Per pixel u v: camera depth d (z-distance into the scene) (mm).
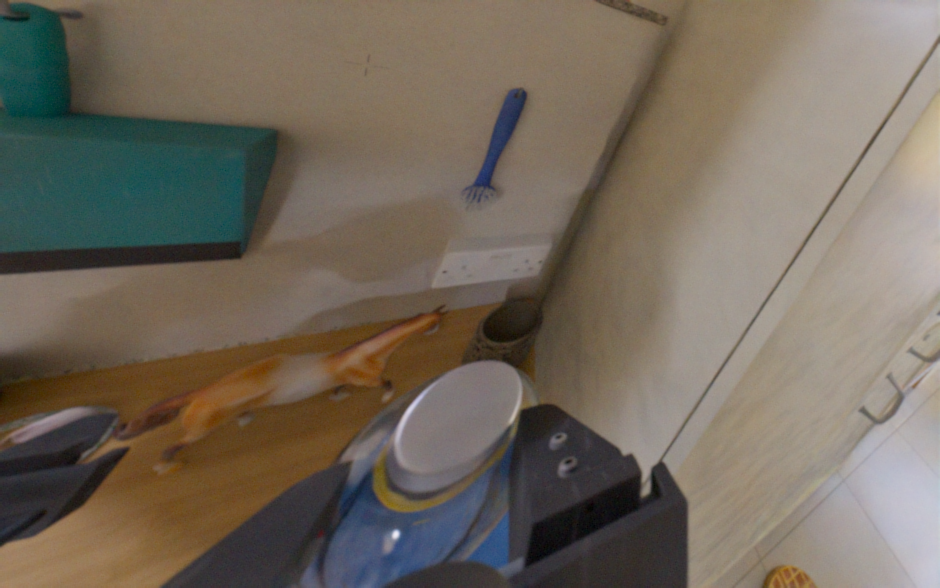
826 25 284
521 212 526
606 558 89
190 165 291
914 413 1387
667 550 96
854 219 220
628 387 354
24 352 325
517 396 138
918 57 212
